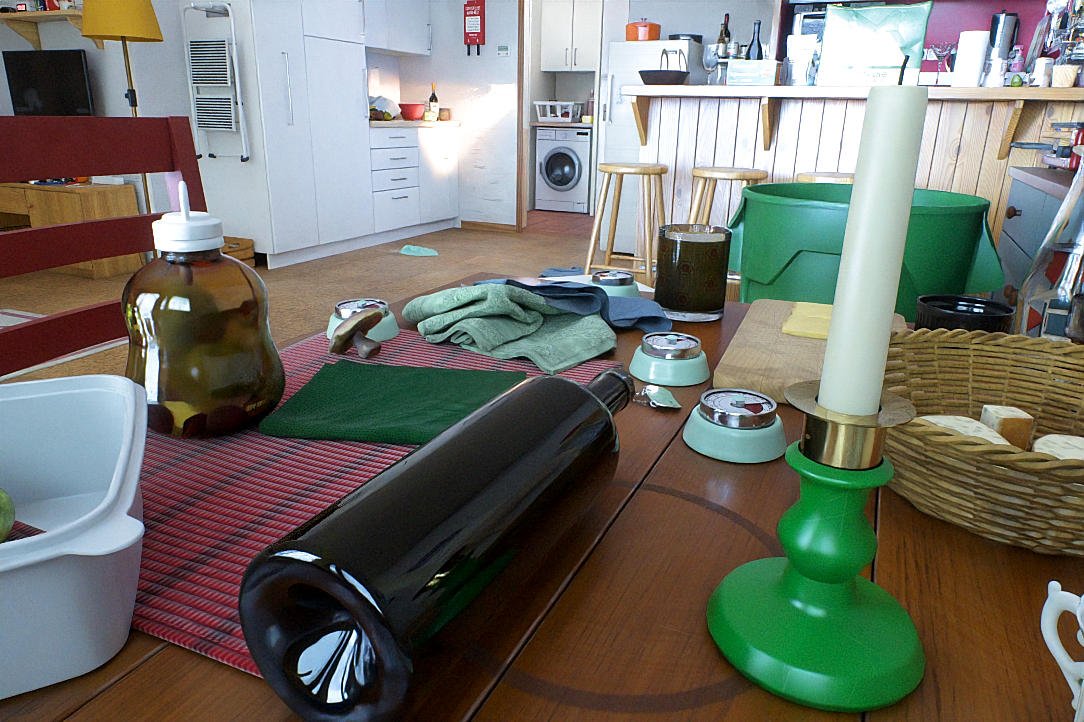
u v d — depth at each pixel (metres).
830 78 3.198
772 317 0.773
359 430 0.489
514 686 0.288
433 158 6.004
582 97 7.872
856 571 0.290
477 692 0.284
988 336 0.533
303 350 0.673
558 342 0.660
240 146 4.471
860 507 0.287
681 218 3.829
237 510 0.405
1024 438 0.483
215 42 4.195
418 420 0.517
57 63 4.237
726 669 0.299
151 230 1.052
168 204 4.508
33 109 4.434
